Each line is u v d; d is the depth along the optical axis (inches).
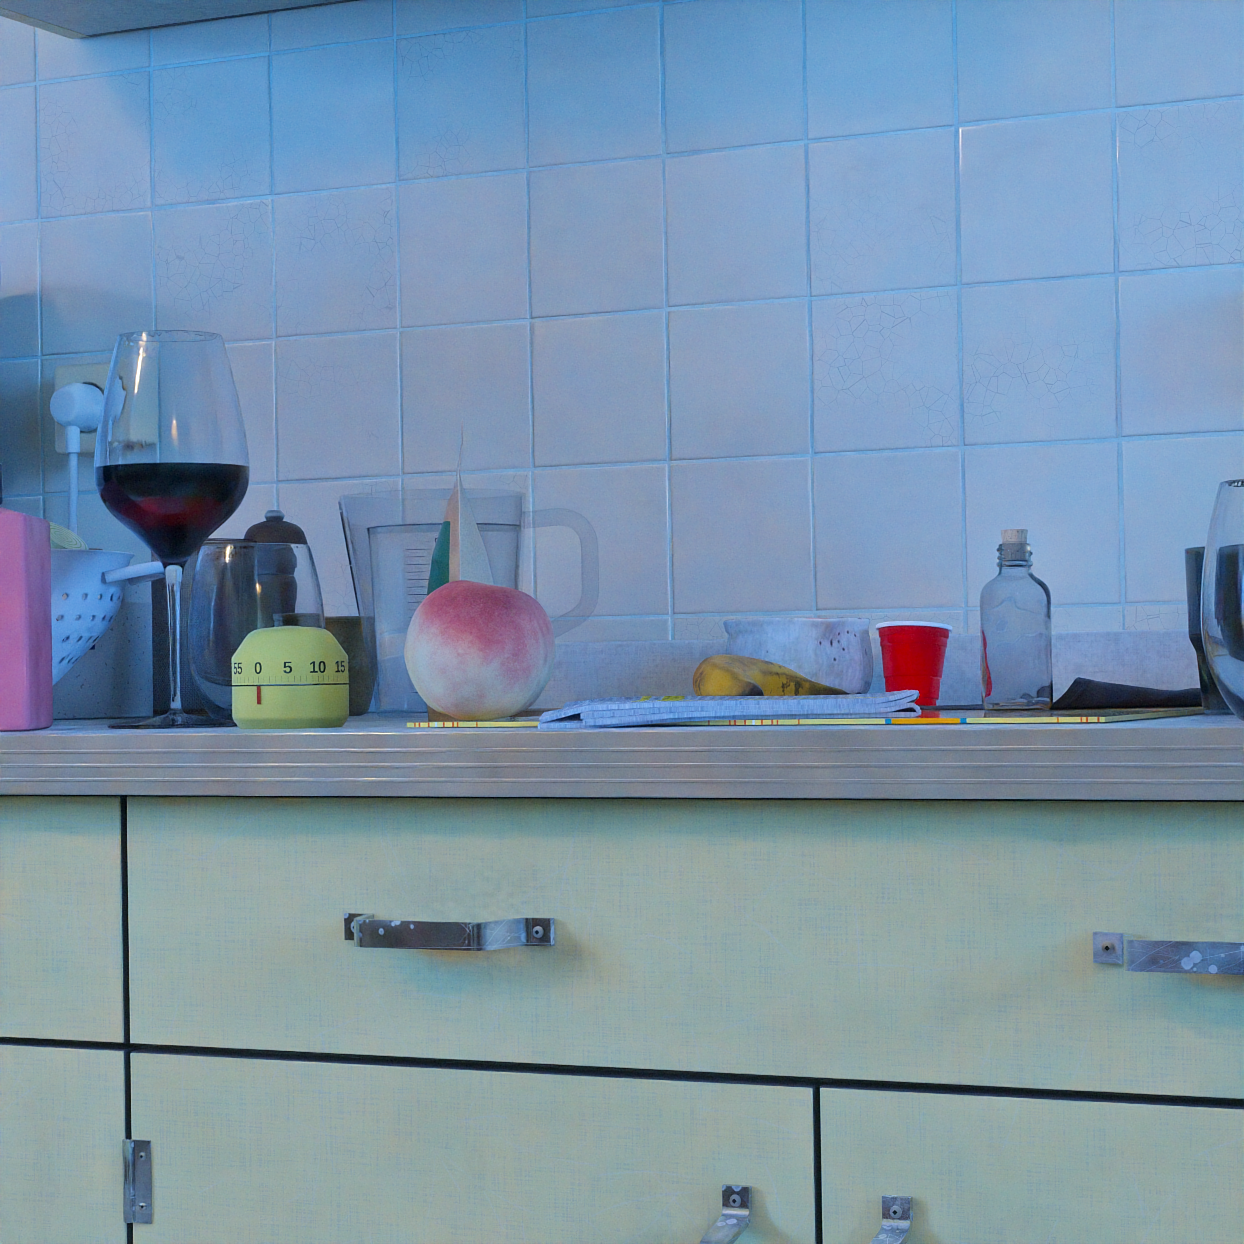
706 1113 54.19
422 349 83.14
